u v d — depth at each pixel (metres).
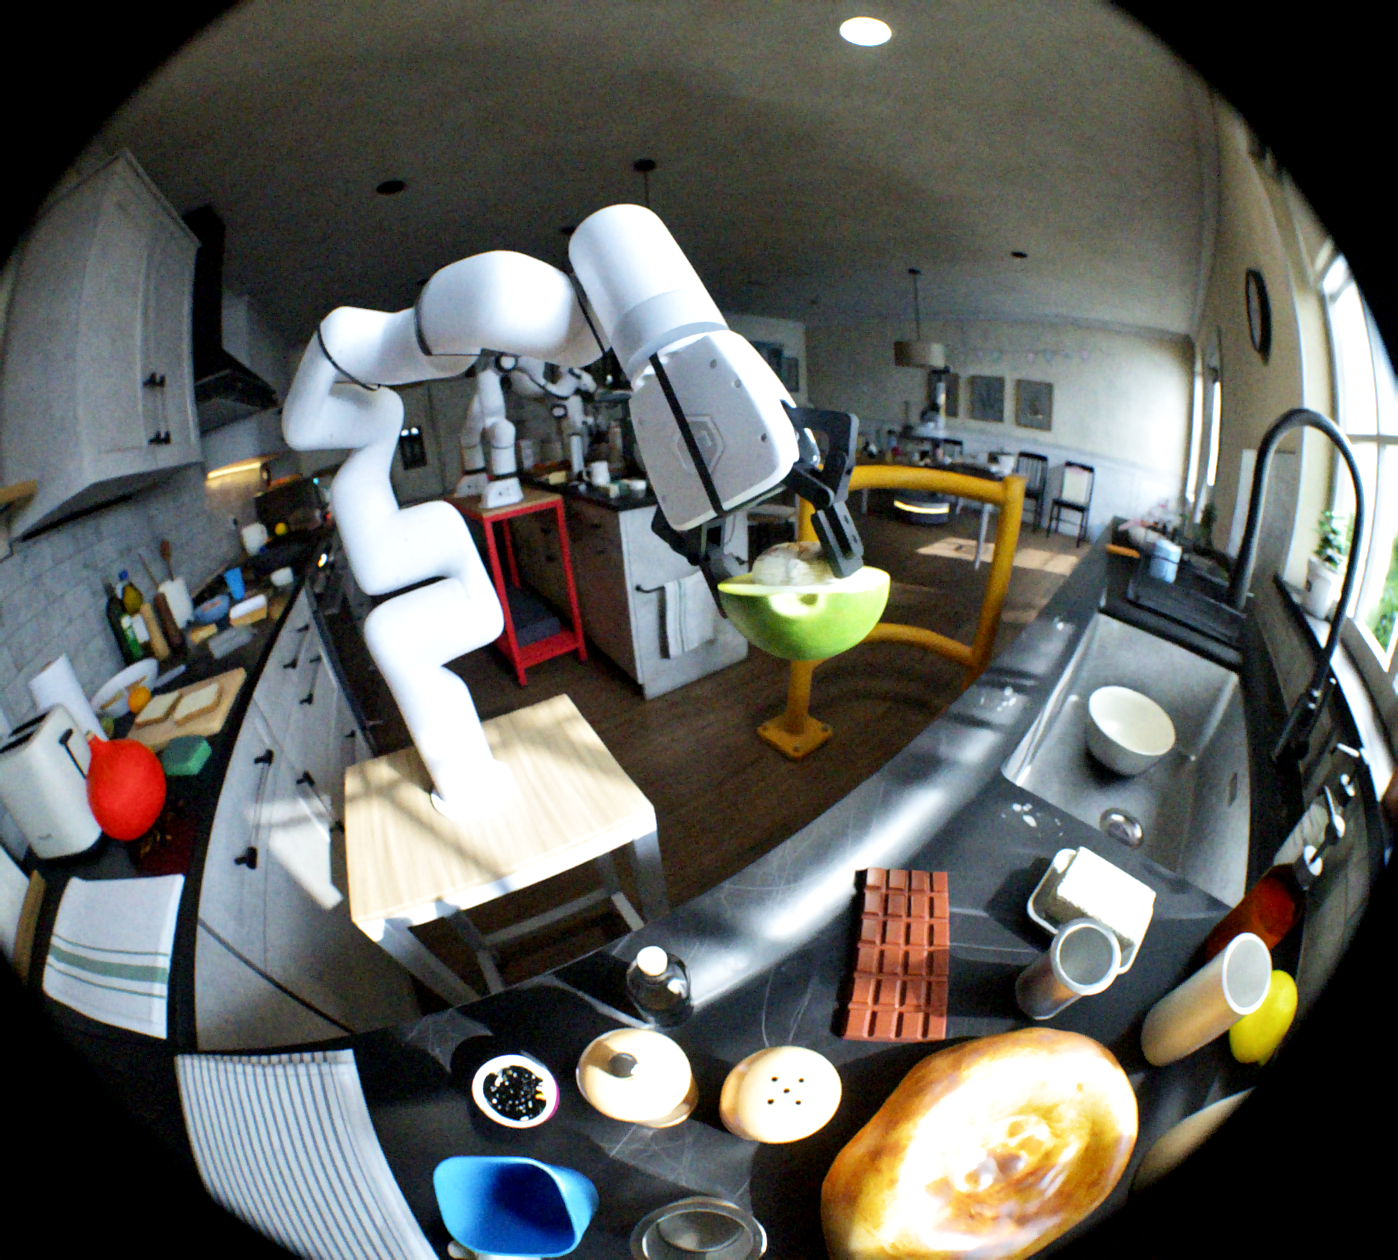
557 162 1.431
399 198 1.369
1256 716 0.312
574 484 2.136
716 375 0.240
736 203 2.074
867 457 3.940
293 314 2.312
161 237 0.371
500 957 0.994
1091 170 0.741
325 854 0.765
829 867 0.346
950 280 3.139
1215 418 1.421
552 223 2.178
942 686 2.002
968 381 4.681
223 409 1.133
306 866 0.644
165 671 0.692
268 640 0.830
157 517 0.968
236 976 0.255
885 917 0.286
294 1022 0.299
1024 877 0.286
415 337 0.288
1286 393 0.304
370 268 2.100
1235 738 0.365
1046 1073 0.107
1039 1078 0.107
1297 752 0.171
